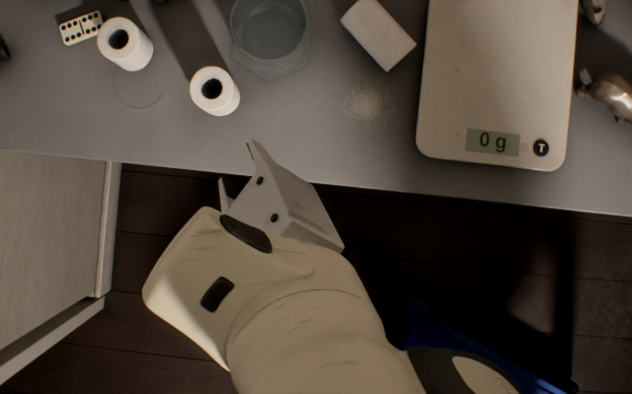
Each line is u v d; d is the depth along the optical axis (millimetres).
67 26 759
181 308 380
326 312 357
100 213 1532
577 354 1667
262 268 373
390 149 780
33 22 767
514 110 763
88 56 770
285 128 777
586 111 783
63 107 771
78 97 771
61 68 770
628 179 786
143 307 1643
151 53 762
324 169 779
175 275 374
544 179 784
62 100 771
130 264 1639
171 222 1637
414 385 333
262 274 374
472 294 1657
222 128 776
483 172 783
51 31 768
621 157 785
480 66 761
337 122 778
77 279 1399
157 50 771
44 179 1148
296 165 779
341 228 1645
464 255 1653
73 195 1320
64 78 770
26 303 1112
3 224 989
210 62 773
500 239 1653
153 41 771
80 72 770
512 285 1658
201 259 371
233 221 384
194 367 1650
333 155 779
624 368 1671
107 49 696
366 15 730
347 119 778
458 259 1653
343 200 1643
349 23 740
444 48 759
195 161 776
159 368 1649
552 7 760
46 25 768
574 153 784
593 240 1658
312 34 774
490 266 1655
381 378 316
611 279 1662
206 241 368
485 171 783
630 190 787
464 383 340
